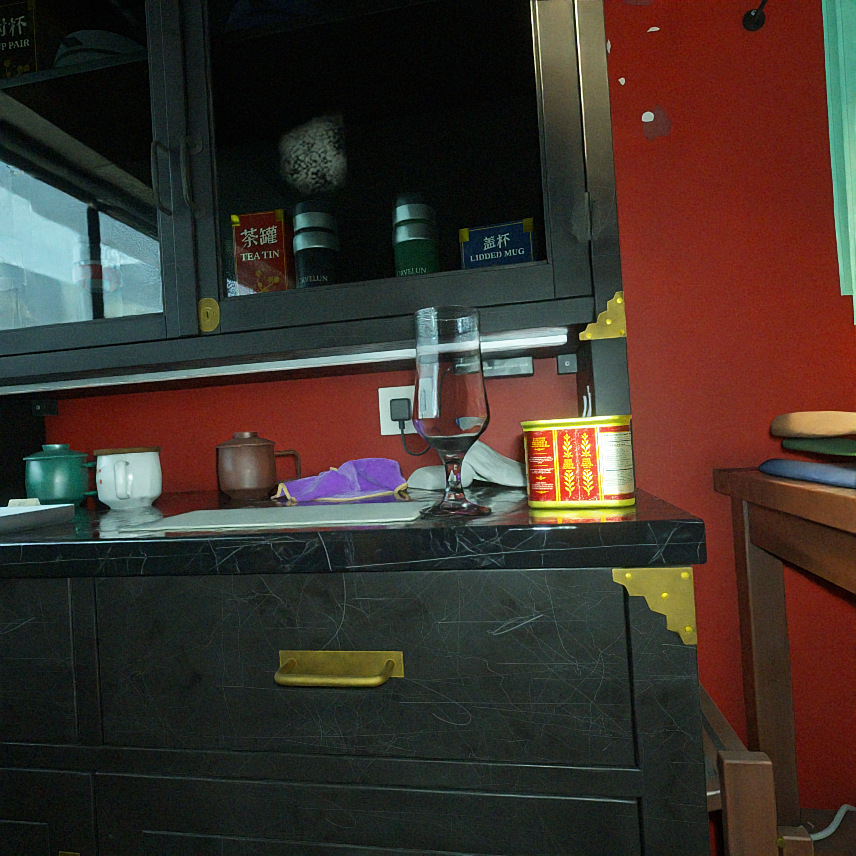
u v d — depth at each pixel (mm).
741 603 844
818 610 867
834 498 537
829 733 864
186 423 1060
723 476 835
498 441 955
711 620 894
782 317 876
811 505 581
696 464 898
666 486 906
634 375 915
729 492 816
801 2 871
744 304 885
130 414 1081
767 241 879
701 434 897
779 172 876
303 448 1018
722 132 891
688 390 900
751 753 533
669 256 905
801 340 871
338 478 741
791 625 873
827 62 804
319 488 733
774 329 878
